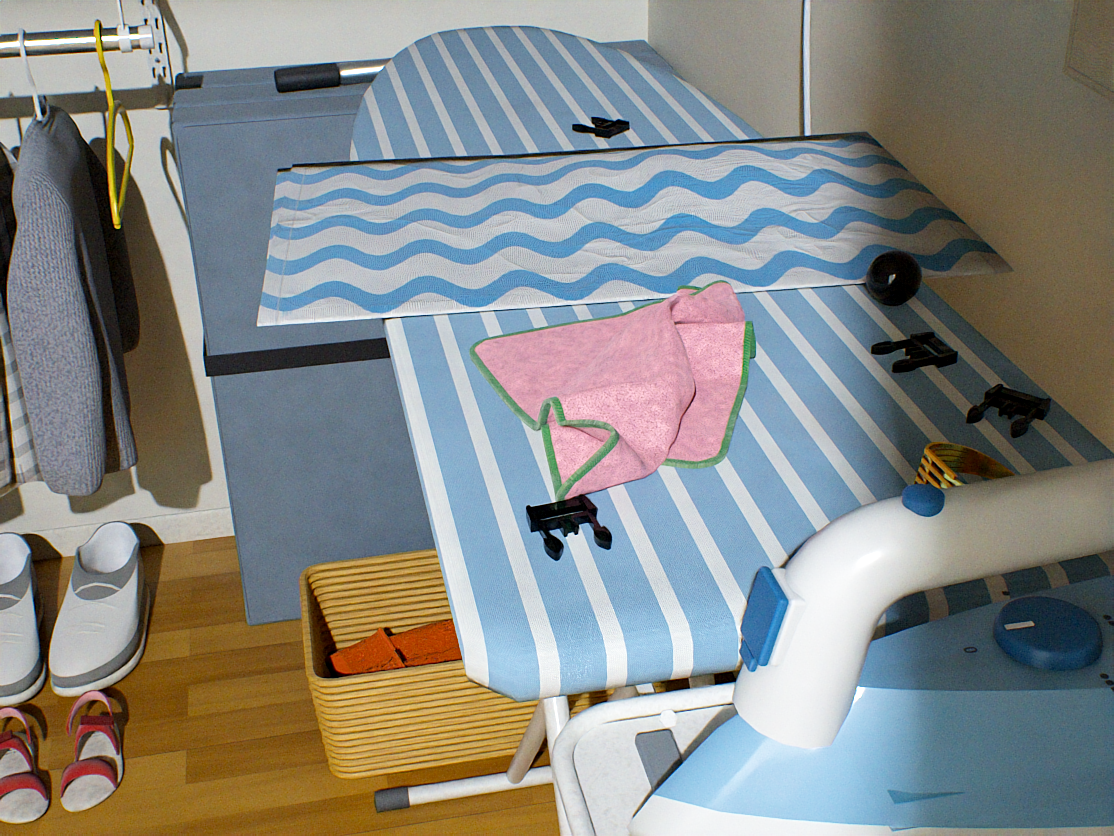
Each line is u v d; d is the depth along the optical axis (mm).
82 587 2029
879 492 737
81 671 1945
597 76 1423
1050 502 491
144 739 1904
